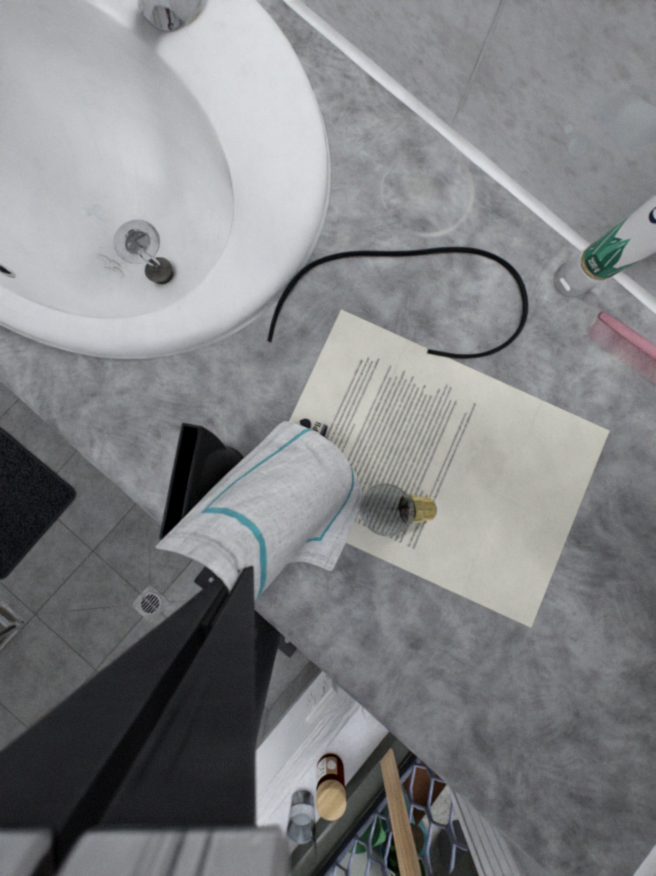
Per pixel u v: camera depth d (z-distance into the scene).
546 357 0.275
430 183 0.282
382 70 0.282
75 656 0.985
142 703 0.056
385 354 0.273
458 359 0.274
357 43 0.279
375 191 0.281
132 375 0.268
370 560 0.263
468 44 0.228
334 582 0.261
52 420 0.265
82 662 0.984
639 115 0.198
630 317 0.279
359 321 0.274
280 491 0.161
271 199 0.262
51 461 1.017
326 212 0.279
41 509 1.005
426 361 0.273
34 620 0.989
